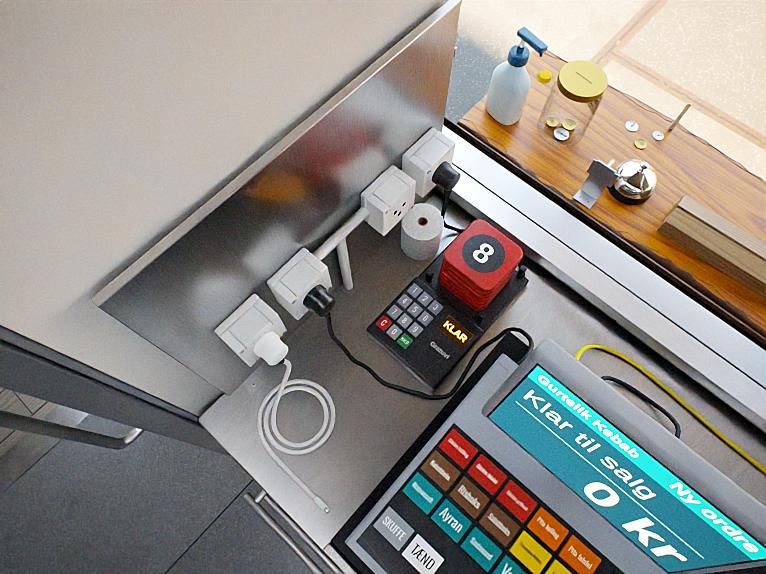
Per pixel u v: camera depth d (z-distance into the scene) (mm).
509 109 982
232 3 396
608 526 647
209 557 1563
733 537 481
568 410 535
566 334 893
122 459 1670
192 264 534
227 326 662
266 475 806
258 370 868
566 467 601
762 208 954
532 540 637
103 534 1587
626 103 1046
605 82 894
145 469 1658
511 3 2451
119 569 1551
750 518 462
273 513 1610
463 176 958
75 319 486
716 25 2398
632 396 853
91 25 326
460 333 859
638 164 935
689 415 841
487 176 956
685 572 567
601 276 882
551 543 636
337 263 843
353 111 585
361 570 668
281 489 798
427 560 628
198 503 1620
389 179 746
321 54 514
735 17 2418
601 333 894
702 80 2273
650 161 993
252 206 551
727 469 810
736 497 471
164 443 1689
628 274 881
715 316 853
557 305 913
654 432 492
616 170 948
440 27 614
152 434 1699
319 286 706
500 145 1007
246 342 654
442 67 684
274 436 828
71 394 555
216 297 615
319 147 578
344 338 890
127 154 411
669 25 2398
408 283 929
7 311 418
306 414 841
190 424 860
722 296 887
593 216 948
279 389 807
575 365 518
